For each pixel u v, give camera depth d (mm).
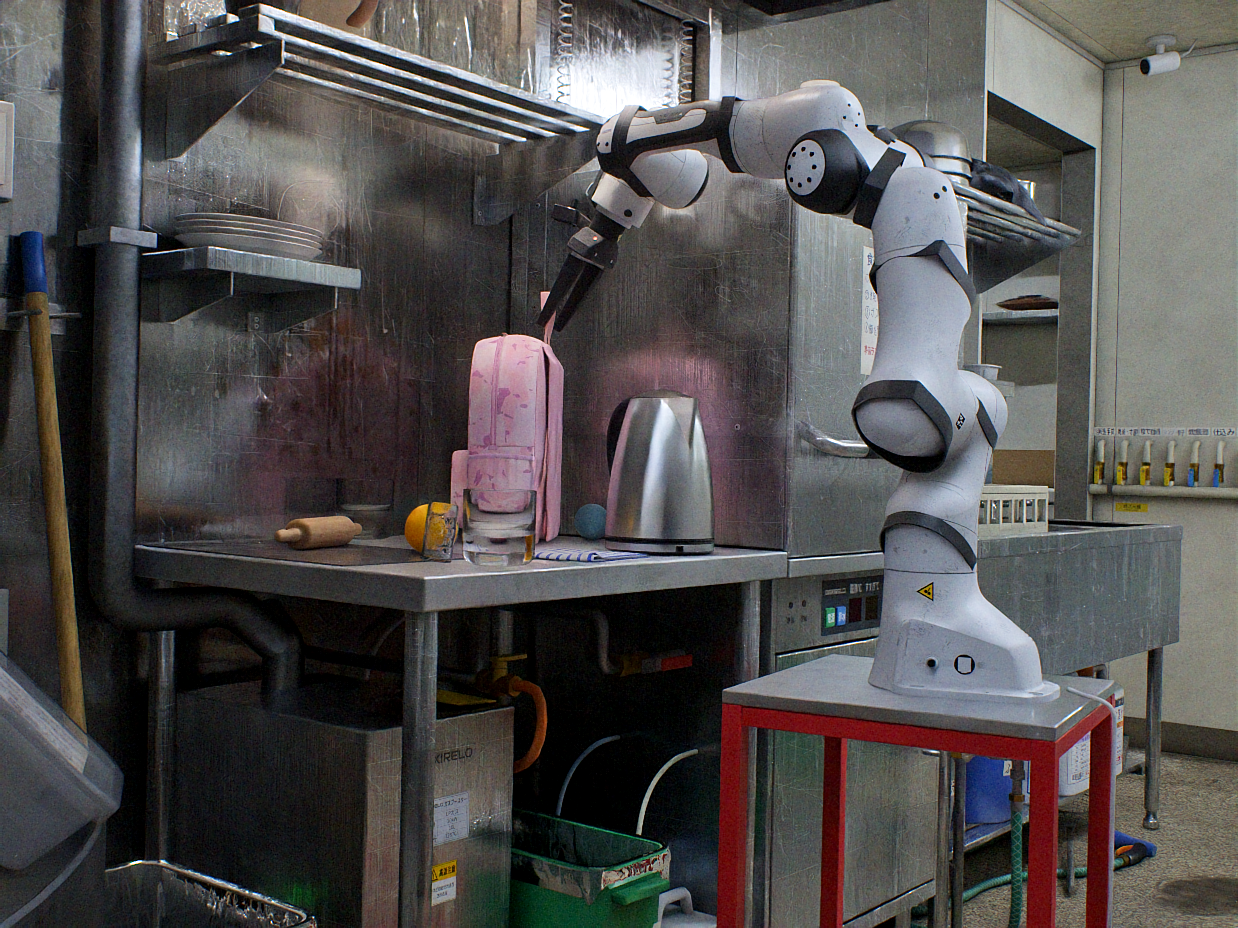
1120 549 3273
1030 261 3888
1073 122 4590
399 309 2284
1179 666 4612
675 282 2252
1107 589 3210
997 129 5750
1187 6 4181
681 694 2233
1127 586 3317
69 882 661
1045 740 1435
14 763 1007
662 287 2269
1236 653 4500
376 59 1932
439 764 1748
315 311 1992
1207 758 4540
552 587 1683
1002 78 4140
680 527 1943
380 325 2252
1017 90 4228
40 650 1808
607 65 2691
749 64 3078
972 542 1648
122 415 1808
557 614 2119
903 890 2487
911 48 3680
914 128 3291
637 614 2292
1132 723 4702
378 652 2263
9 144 1718
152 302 1926
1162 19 4307
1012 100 4200
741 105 1880
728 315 2186
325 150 2157
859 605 2342
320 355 2158
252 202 2053
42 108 1796
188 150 1966
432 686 1566
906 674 1626
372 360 2241
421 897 1561
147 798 1883
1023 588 2825
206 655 2007
